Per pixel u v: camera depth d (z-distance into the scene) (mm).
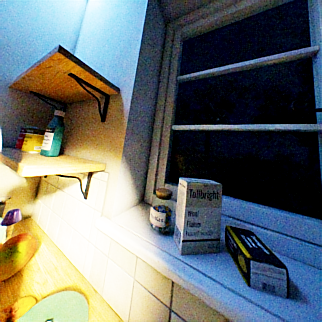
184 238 275
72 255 414
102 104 512
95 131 500
